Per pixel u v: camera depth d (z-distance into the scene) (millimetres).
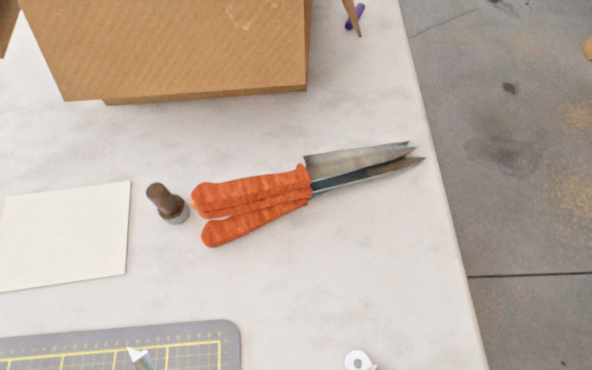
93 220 364
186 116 423
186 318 325
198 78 323
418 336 318
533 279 1056
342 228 362
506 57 1438
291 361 310
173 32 298
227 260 348
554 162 1227
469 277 1070
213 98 434
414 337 318
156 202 313
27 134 412
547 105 1333
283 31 305
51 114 424
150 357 309
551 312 1016
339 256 349
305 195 352
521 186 1188
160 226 363
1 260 347
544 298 1033
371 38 478
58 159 398
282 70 325
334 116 422
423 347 314
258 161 396
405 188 381
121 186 381
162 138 409
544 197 1170
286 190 337
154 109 427
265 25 301
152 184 312
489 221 1135
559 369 954
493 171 1212
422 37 1487
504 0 1585
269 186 322
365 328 321
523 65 1419
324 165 360
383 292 335
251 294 334
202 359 308
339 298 332
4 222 364
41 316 326
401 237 358
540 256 1086
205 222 365
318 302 331
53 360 308
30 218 366
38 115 424
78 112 425
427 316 325
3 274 341
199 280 340
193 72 320
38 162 396
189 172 390
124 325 323
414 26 1515
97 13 285
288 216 368
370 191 380
